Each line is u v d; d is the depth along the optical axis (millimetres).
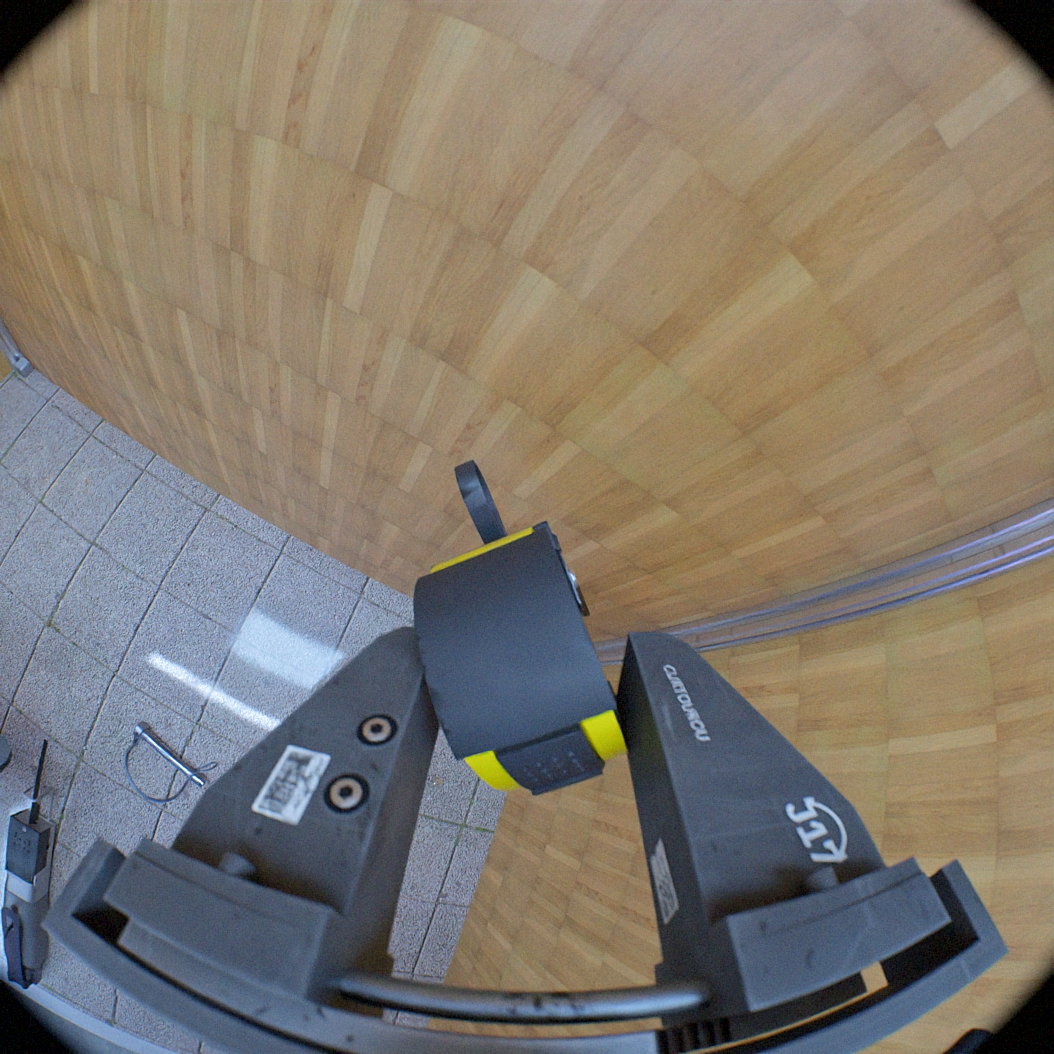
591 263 105
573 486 198
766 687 220
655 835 62
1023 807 60
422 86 67
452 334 141
